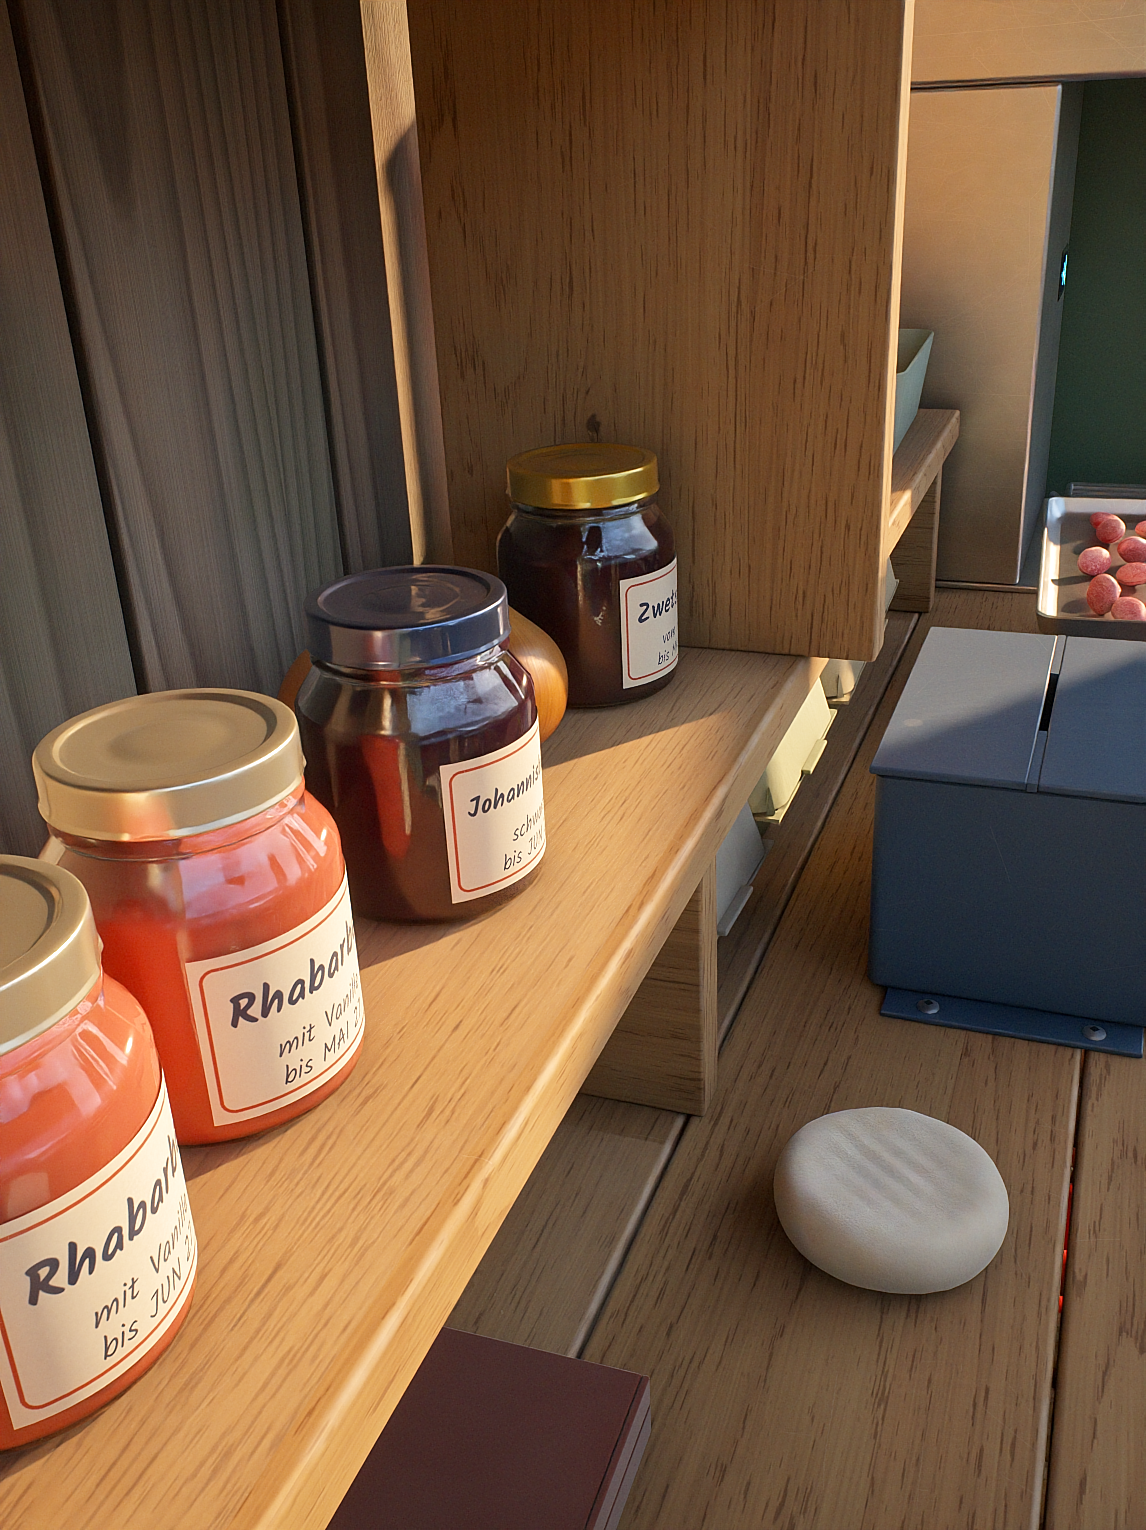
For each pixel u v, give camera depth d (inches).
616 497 22.24
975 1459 17.48
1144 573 35.34
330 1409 11.17
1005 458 44.70
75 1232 10.41
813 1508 16.98
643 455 23.14
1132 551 36.88
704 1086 23.19
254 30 20.54
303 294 22.43
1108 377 55.37
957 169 41.90
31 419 17.18
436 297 24.82
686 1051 22.97
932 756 24.77
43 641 17.77
